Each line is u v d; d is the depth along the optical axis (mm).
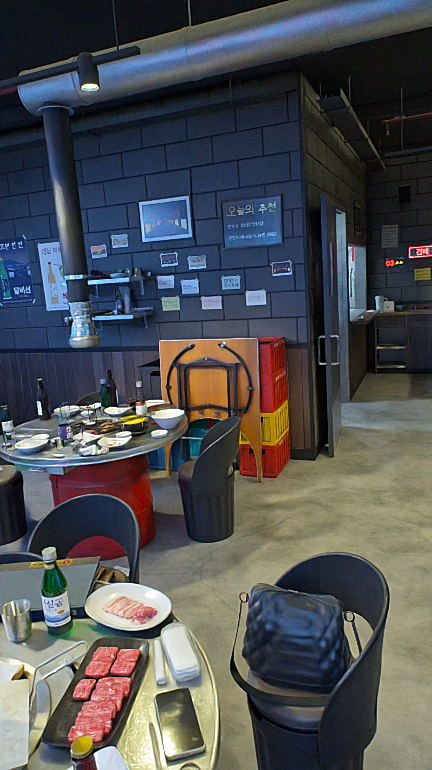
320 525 3275
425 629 2291
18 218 4925
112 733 1011
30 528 3532
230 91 3684
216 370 4002
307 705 1399
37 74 2252
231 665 1513
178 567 2924
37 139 4349
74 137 4363
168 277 4489
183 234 4350
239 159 4067
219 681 2087
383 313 7256
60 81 2682
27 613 1316
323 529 3223
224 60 2405
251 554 3001
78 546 3061
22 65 3369
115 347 4833
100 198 4568
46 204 4777
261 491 3843
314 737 1371
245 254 4204
